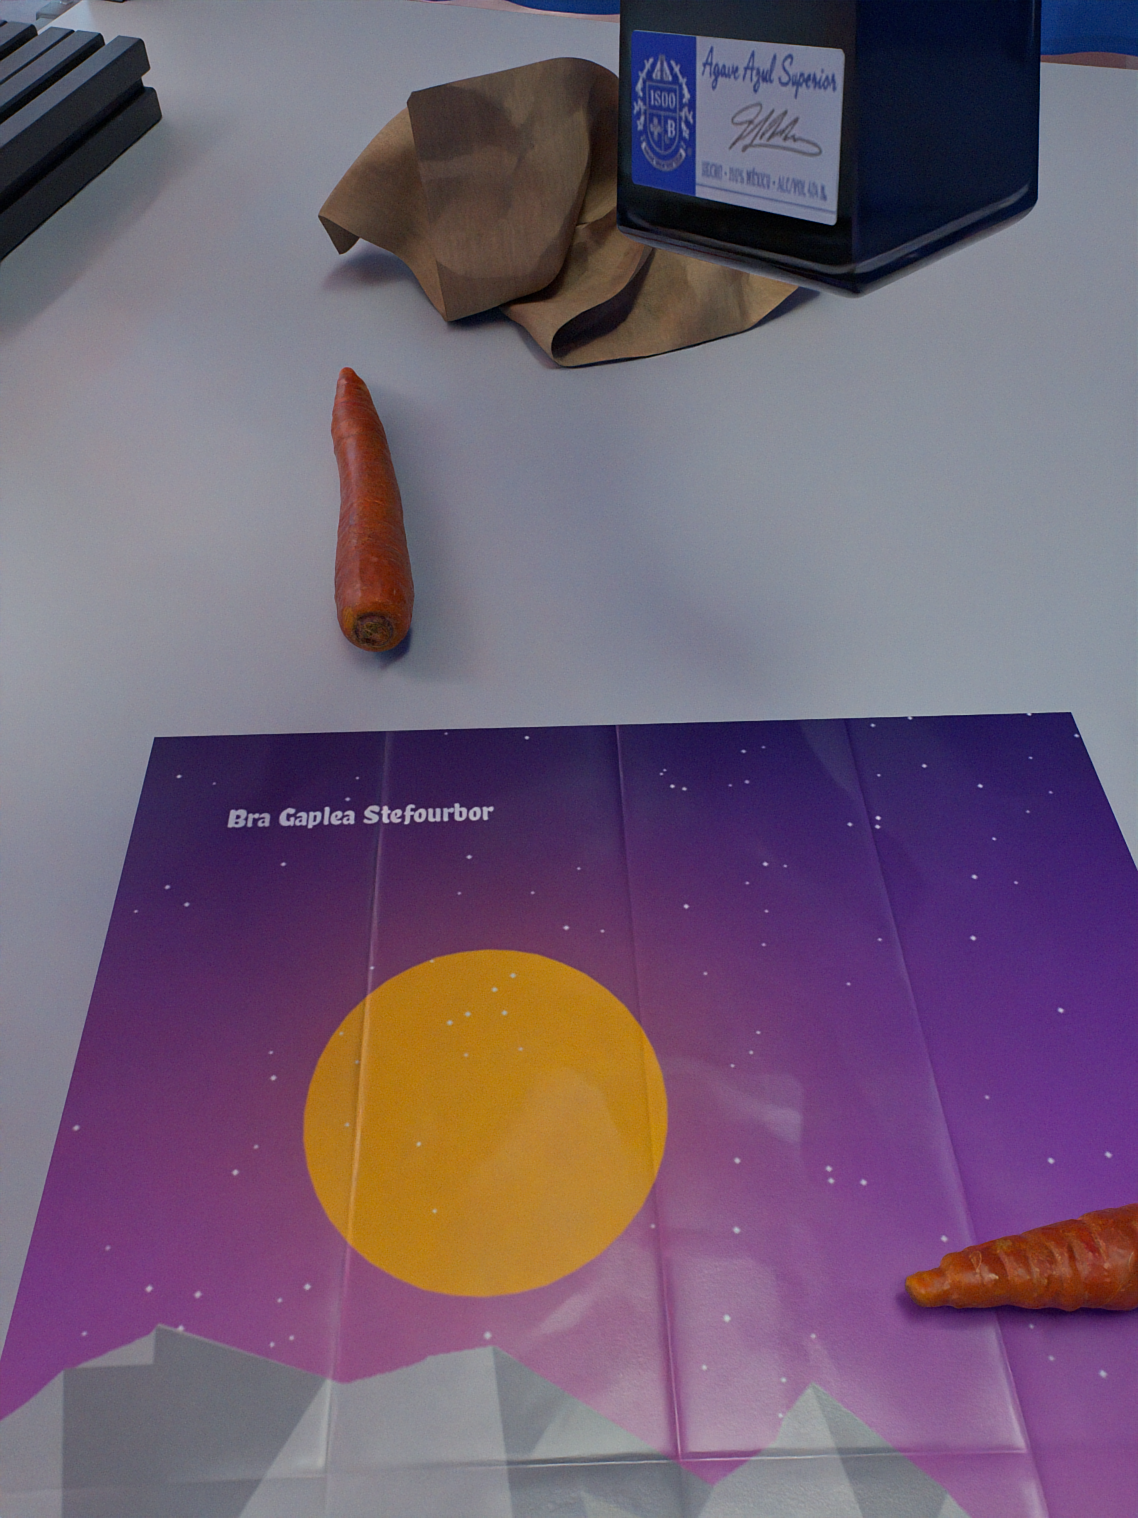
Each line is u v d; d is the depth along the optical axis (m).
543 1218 0.297
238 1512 0.258
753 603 0.438
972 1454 0.265
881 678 0.414
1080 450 0.495
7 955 0.345
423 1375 0.275
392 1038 0.328
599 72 0.510
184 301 0.573
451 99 0.493
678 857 0.366
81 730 0.400
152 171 0.657
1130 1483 0.261
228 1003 0.335
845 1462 0.264
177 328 0.558
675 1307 0.283
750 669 0.417
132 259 0.597
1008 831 0.371
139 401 0.521
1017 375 0.530
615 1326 0.281
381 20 0.792
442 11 0.802
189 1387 0.273
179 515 0.471
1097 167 0.653
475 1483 0.261
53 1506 0.260
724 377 0.531
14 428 0.508
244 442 0.502
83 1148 0.309
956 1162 0.305
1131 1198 0.300
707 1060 0.323
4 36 0.667
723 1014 0.332
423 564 0.453
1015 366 0.534
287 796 0.381
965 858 0.365
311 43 0.768
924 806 0.378
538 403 0.519
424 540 0.462
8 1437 0.268
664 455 0.495
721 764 0.389
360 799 0.380
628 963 0.342
